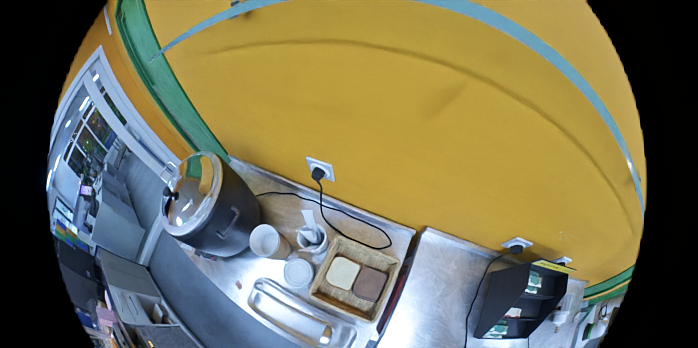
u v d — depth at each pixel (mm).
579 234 209
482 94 187
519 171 240
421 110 260
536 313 314
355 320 525
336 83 285
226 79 374
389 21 166
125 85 628
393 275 535
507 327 346
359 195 607
